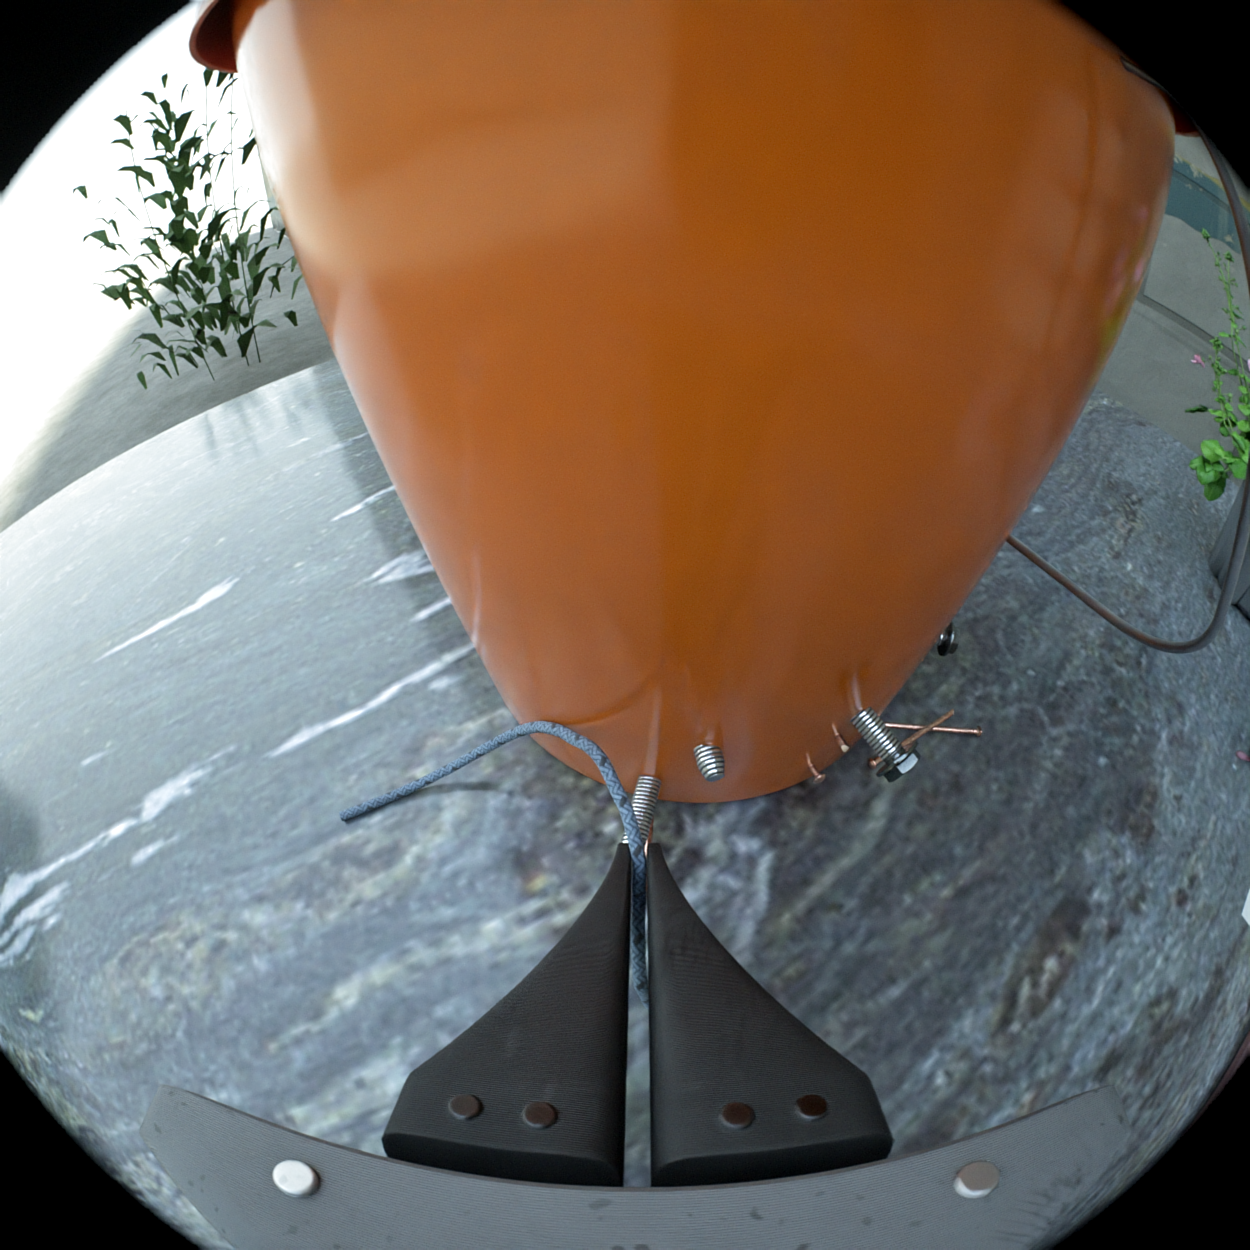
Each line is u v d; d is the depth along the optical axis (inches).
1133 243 2.12
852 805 7.97
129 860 7.07
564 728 6.75
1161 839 6.76
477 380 3.18
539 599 4.83
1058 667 9.50
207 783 8.25
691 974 3.49
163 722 9.10
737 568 3.92
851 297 2.33
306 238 3.07
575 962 3.65
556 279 2.49
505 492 3.91
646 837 6.79
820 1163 1.98
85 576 12.53
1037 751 8.30
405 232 2.52
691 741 6.20
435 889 7.26
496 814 8.07
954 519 3.74
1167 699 8.71
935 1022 5.66
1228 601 3.41
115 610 11.41
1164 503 13.77
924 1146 4.49
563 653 5.41
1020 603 10.73
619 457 3.31
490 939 6.79
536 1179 2.02
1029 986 5.72
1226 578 3.30
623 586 4.28
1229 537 10.49
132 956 5.93
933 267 2.16
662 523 3.67
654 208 2.11
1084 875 6.68
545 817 8.04
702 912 7.02
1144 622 10.21
